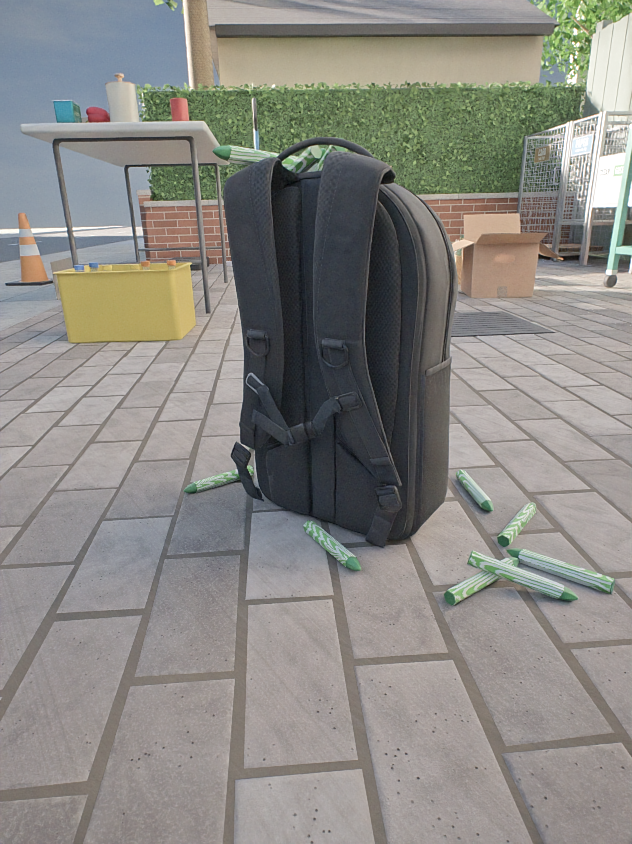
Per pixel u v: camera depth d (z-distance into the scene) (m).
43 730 0.469
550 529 0.744
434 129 4.970
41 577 0.668
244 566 0.683
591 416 1.136
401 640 0.557
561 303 2.509
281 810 0.399
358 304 0.572
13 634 0.578
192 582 0.653
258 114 4.816
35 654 0.553
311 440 0.733
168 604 0.617
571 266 4.079
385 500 0.655
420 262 0.579
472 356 1.638
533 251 2.611
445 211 5.074
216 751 0.446
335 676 0.516
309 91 4.765
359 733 0.459
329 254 0.570
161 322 1.922
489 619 0.582
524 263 2.634
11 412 1.255
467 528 0.750
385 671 0.519
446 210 5.072
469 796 0.406
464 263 2.882
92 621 0.595
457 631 0.566
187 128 2.087
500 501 0.817
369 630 0.572
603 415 1.140
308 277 0.655
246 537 0.744
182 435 1.098
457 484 0.870
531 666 0.521
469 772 0.424
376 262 0.588
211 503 0.830
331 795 0.409
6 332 2.170
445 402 0.674
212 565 0.685
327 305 0.593
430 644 0.551
